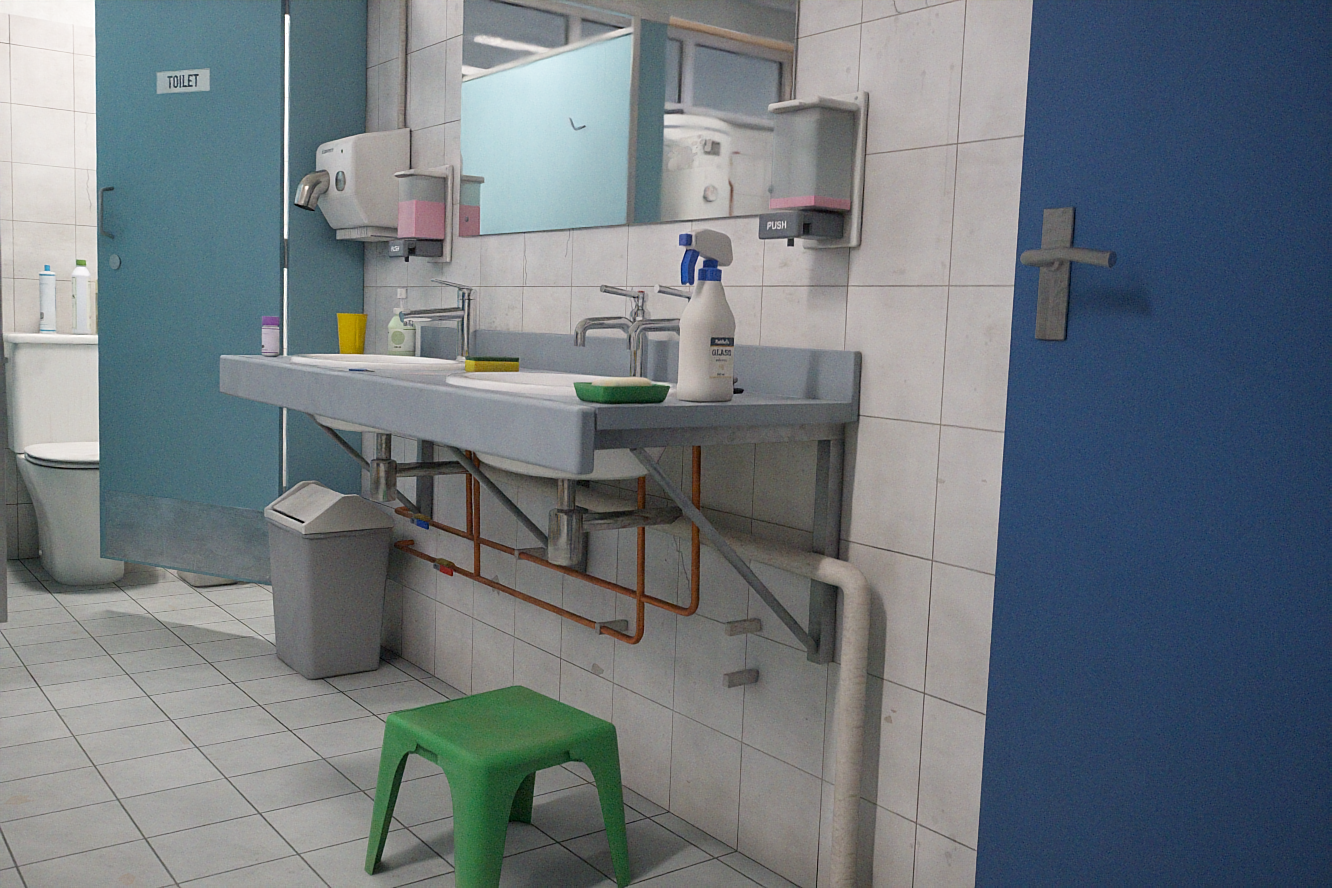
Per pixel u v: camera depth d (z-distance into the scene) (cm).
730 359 173.2
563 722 197.0
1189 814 123.8
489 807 178.4
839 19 185.7
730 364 173.3
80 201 426.5
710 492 214.7
